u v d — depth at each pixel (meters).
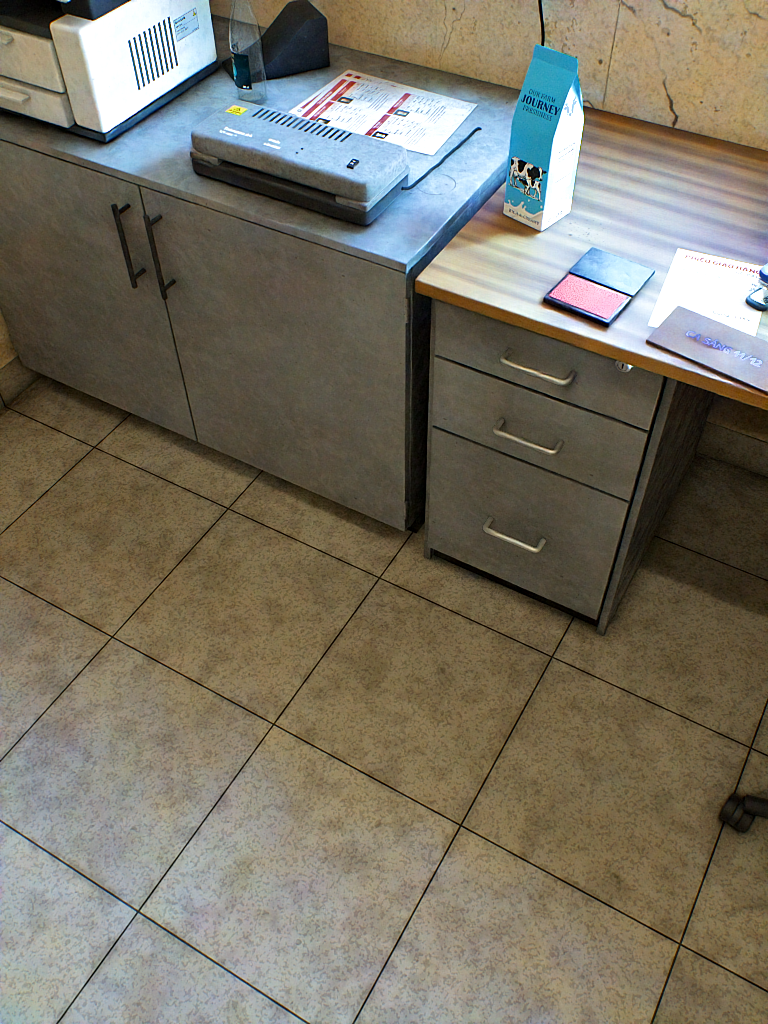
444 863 1.632
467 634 1.935
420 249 1.523
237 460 2.264
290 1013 1.483
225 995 1.501
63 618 1.973
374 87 1.880
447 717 1.814
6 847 1.660
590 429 1.537
